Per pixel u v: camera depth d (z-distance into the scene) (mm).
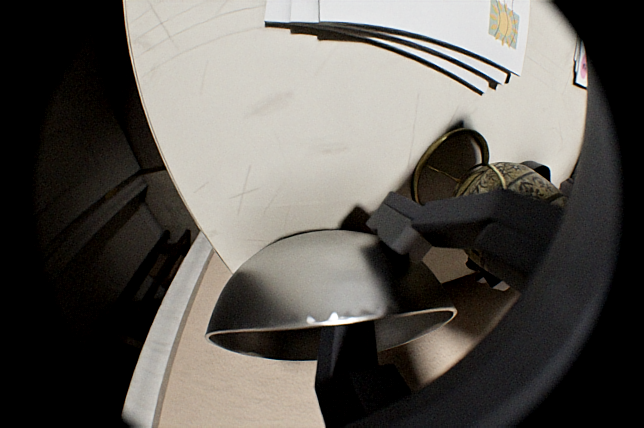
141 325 499
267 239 104
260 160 74
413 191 88
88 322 323
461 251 142
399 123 69
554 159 85
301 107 63
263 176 79
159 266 867
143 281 779
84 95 318
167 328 142
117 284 578
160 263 889
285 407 101
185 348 136
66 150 285
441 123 69
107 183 513
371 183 86
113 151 541
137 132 629
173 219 1002
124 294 571
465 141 75
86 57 259
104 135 476
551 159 85
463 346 130
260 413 93
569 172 97
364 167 81
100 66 352
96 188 449
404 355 139
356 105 64
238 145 69
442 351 133
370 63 54
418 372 120
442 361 124
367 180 85
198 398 92
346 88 60
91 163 420
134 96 522
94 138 421
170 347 124
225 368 127
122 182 631
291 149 73
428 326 77
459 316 162
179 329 148
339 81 58
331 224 101
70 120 280
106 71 392
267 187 83
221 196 83
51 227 219
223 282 223
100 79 378
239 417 86
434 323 73
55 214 241
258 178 79
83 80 289
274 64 52
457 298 182
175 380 101
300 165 78
